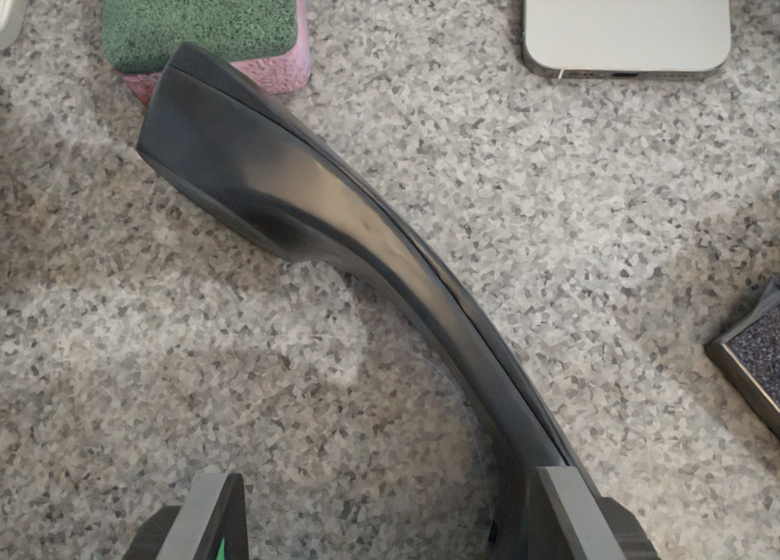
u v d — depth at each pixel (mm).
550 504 104
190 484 221
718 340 210
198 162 179
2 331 239
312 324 232
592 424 218
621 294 227
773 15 249
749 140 238
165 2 231
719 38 240
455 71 252
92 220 247
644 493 211
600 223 234
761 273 226
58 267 244
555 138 243
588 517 100
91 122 257
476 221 237
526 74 250
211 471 222
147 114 182
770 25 248
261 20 226
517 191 239
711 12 242
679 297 226
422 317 178
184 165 180
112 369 233
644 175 237
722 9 242
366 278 214
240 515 115
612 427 217
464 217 238
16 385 234
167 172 191
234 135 178
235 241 242
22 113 260
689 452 213
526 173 240
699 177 236
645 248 231
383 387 225
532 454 163
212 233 243
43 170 254
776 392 205
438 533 212
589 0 246
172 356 233
